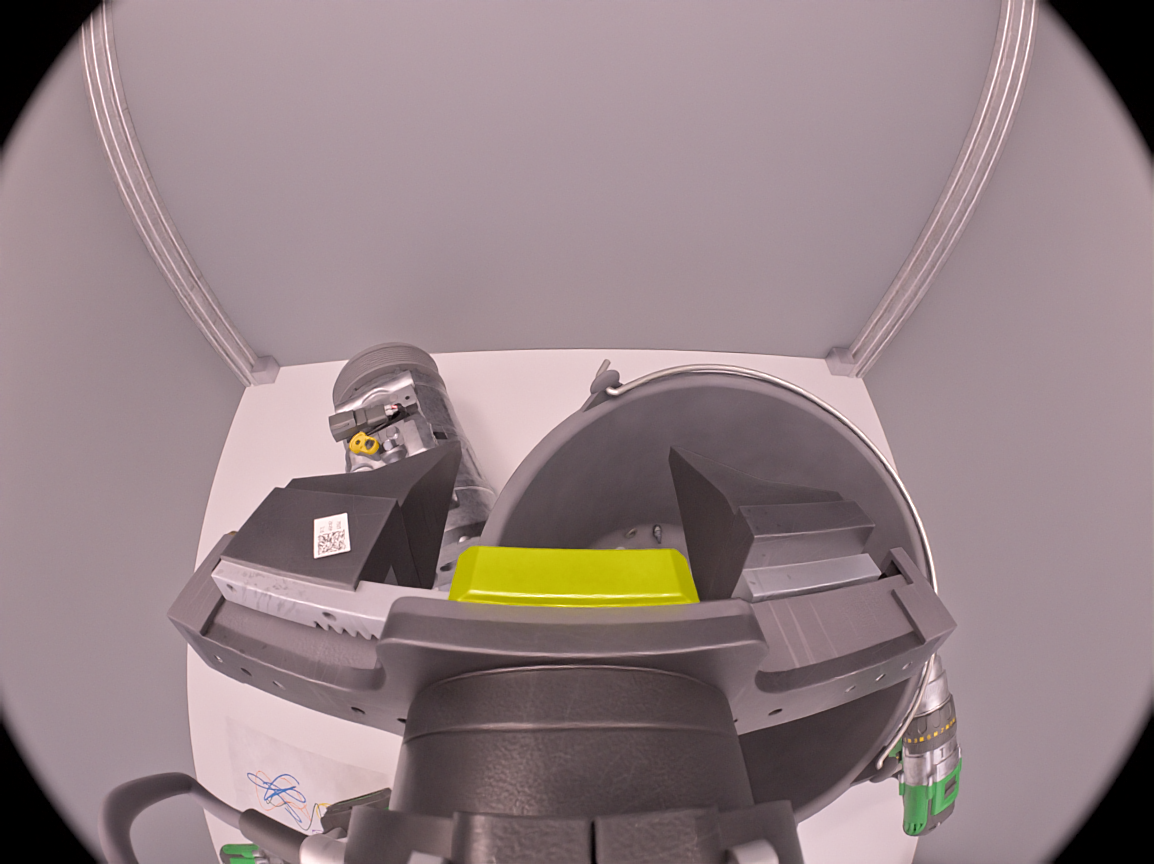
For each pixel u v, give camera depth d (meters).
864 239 0.406
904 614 0.066
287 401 0.561
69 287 0.141
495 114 0.301
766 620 0.071
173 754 0.202
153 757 0.158
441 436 0.363
